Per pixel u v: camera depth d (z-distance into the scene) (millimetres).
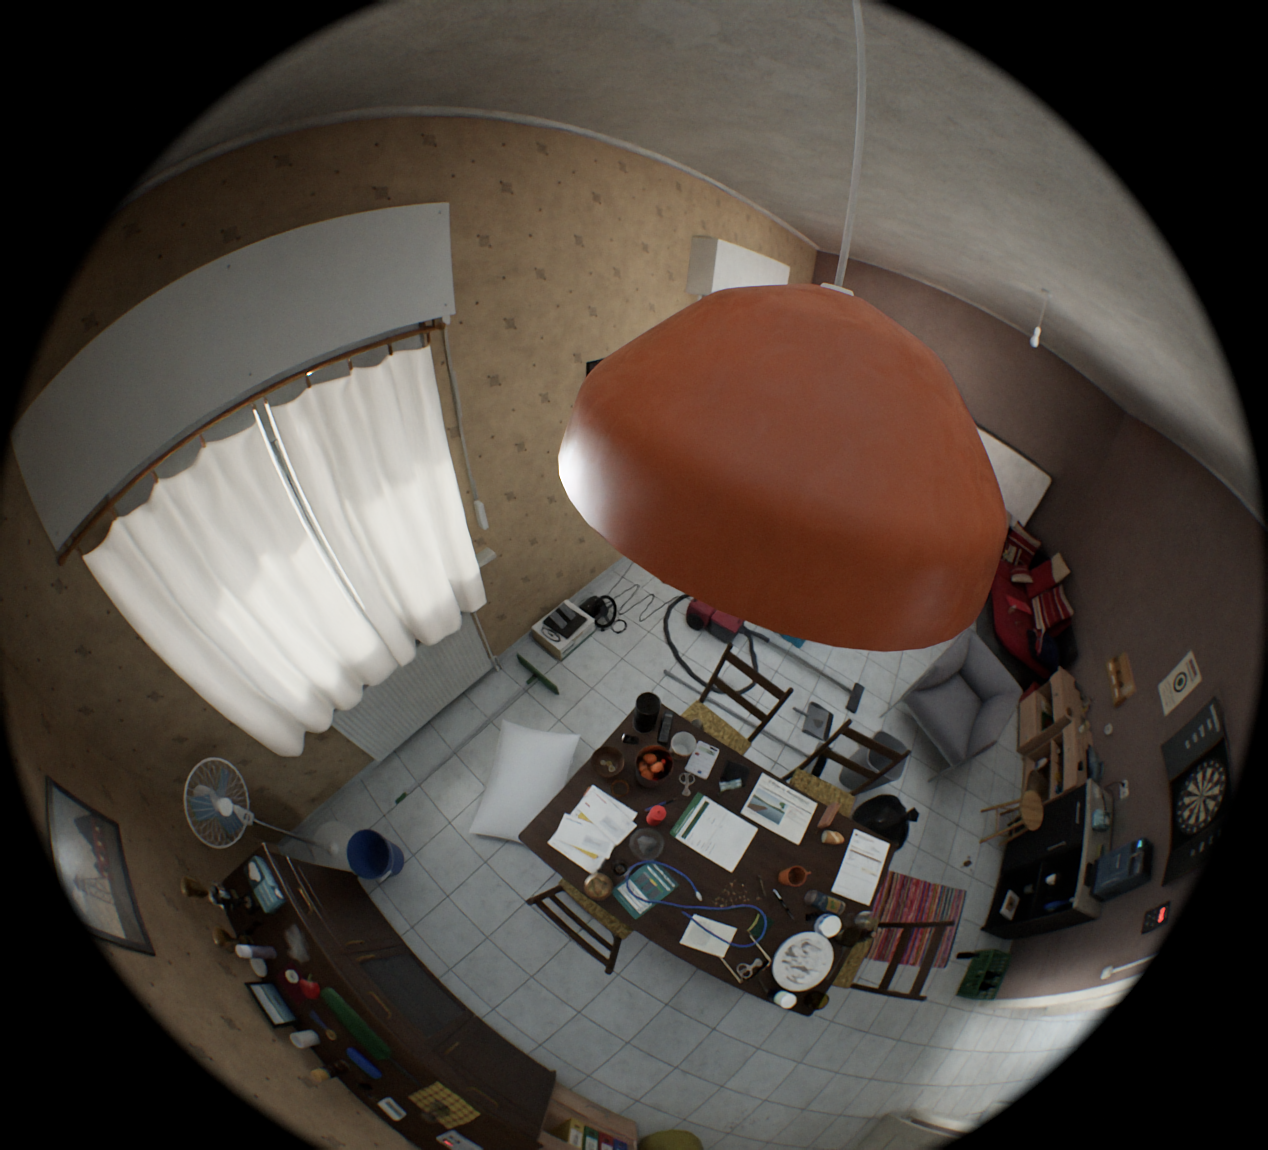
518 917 1493
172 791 716
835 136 559
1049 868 961
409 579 1461
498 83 379
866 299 3252
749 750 2258
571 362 1770
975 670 1978
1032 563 3161
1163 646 776
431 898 1484
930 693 2023
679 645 2814
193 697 833
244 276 394
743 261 2027
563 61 308
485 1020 1016
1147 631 1013
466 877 1610
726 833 1276
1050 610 2281
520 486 1978
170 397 392
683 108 613
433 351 1184
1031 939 743
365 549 1257
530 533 2240
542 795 1896
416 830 1748
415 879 1542
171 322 281
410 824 1766
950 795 1907
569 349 1708
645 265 1704
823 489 155
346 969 675
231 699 884
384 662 1574
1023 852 1251
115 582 373
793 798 1363
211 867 689
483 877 1627
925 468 151
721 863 1192
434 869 1608
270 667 1030
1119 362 716
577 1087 755
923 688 2029
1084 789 1002
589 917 1533
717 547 182
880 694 2540
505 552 2145
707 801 1369
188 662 686
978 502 157
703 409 180
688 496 181
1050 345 1817
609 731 2323
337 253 572
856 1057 719
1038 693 2115
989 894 1289
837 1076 642
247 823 922
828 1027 945
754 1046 937
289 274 502
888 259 2387
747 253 2002
